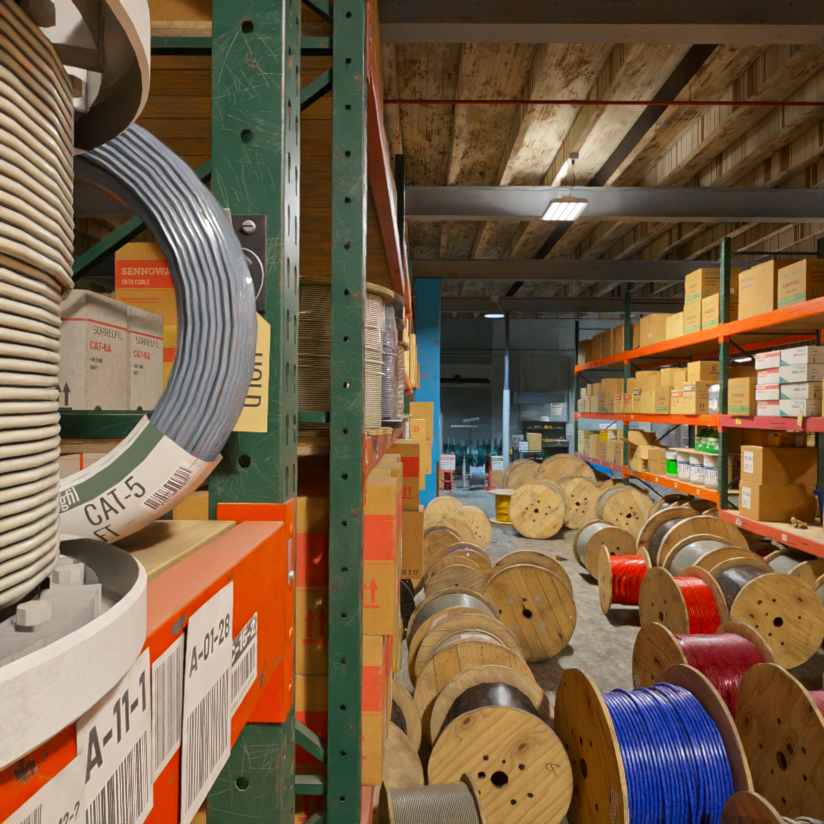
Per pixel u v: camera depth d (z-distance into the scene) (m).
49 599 0.268
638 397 9.044
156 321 1.973
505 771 2.643
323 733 1.507
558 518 8.950
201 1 1.571
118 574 0.345
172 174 0.426
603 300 14.888
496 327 18.461
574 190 7.588
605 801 2.377
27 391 0.239
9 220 0.219
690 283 7.455
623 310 14.886
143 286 2.425
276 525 0.570
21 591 0.235
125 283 2.428
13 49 0.219
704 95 5.817
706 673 3.166
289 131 0.614
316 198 2.600
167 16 1.573
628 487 9.344
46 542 0.260
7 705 0.180
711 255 11.344
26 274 0.240
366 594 1.776
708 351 9.074
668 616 4.506
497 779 2.853
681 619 4.333
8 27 0.216
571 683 2.745
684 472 7.671
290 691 0.611
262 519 0.592
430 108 6.115
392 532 1.775
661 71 5.413
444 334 18.474
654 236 10.529
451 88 5.730
